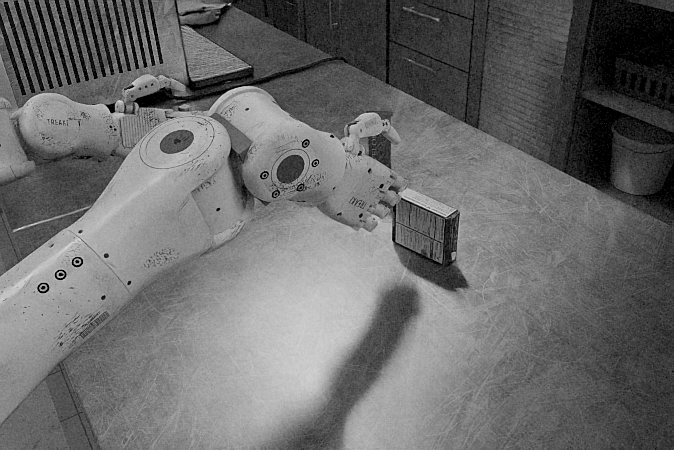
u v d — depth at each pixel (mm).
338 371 681
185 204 527
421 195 829
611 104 2212
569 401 637
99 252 503
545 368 674
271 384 670
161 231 523
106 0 1172
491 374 670
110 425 633
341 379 672
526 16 2373
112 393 667
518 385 657
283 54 1509
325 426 623
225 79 1375
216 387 669
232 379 677
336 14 3433
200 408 647
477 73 2671
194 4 1867
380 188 720
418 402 643
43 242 901
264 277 818
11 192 1020
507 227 890
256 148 547
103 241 506
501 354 693
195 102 1292
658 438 598
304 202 633
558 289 778
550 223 894
